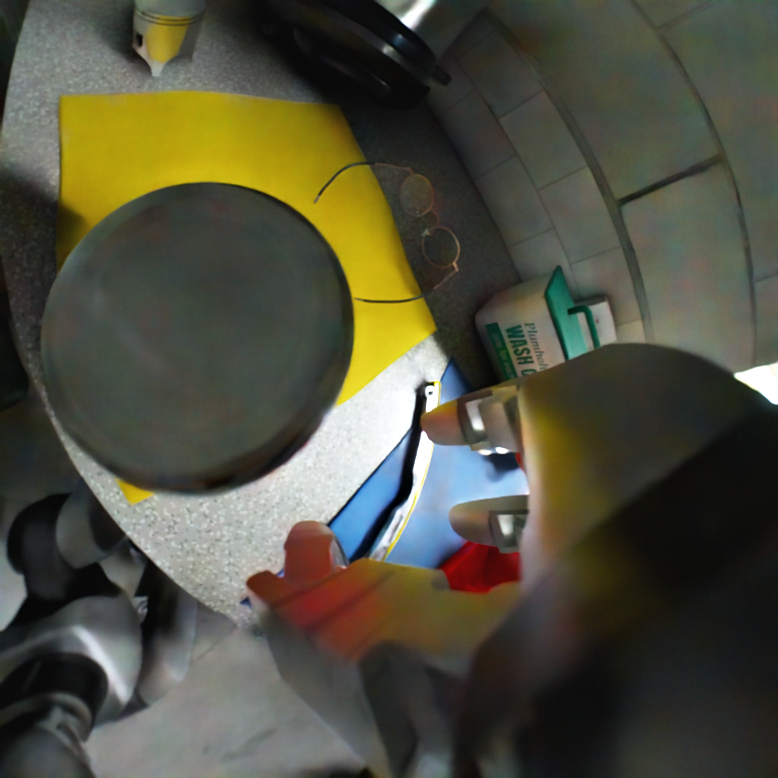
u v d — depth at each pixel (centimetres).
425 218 34.1
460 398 10.9
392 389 22.3
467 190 46.3
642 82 24.9
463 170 48.5
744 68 12.4
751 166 16.9
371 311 23.6
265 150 21.0
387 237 27.9
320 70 30.1
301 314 5.3
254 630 6.4
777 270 16.8
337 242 23.5
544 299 26.3
